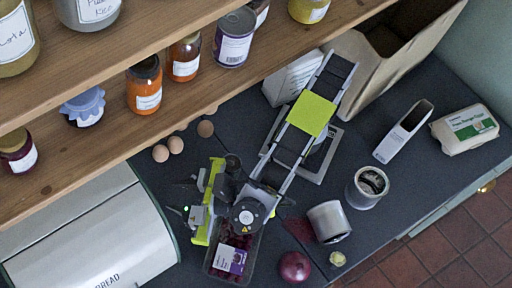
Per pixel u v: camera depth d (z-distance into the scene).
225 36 1.110
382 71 1.417
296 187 1.554
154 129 1.137
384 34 1.755
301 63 1.485
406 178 1.562
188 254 1.479
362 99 1.520
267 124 1.633
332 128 1.592
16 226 1.320
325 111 1.130
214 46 1.171
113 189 1.356
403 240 2.433
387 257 2.404
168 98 1.166
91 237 1.321
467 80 1.682
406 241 2.431
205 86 1.177
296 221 1.514
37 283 1.287
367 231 1.502
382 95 1.670
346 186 1.547
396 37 1.750
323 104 1.133
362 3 1.262
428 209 1.525
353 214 1.521
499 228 2.452
